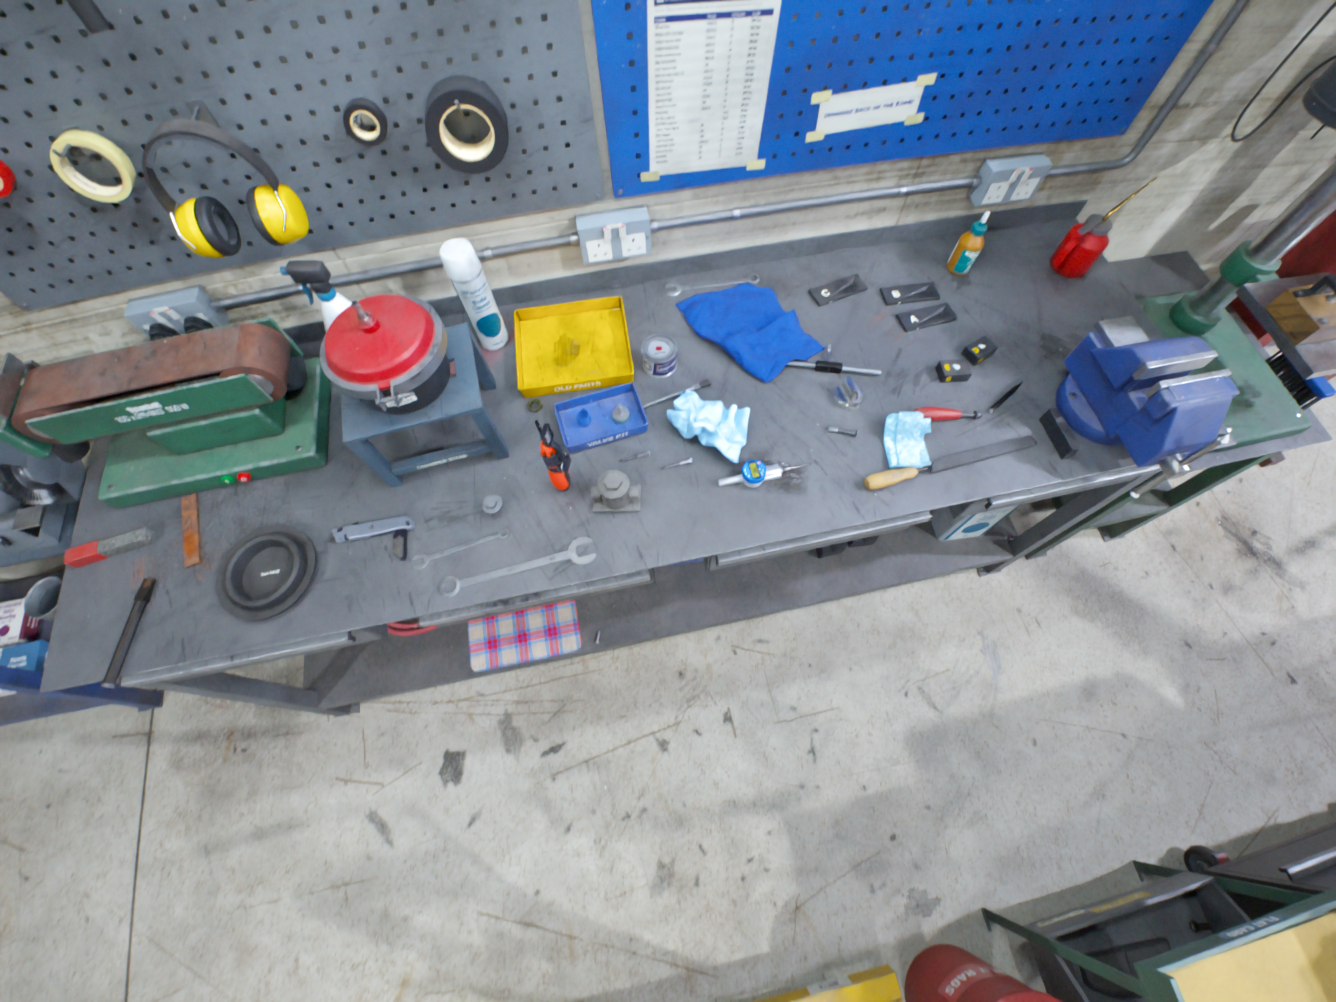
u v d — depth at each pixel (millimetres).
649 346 1143
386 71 783
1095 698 1762
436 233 1061
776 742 1720
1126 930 1332
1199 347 951
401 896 1553
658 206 1120
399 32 744
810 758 1700
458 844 1608
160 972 1466
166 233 910
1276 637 1833
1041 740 1713
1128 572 1932
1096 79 1019
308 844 1604
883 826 1623
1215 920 1307
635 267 1234
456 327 1006
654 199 1100
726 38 843
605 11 778
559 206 1044
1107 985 1277
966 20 883
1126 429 1015
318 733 1731
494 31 770
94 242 889
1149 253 1563
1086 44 953
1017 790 1657
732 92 920
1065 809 1634
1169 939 1321
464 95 788
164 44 686
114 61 686
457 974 1478
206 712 1754
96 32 608
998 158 1162
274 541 1000
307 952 1494
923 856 1590
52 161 742
